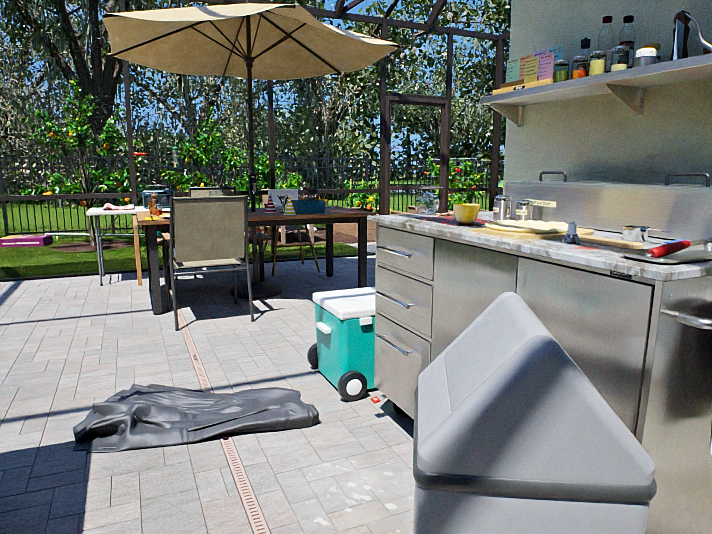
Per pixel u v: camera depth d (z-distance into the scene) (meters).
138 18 3.212
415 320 1.903
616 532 0.770
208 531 1.539
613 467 0.751
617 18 1.820
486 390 0.768
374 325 2.467
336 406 2.390
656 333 1.015
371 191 6.561
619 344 1.092
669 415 1.085
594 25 1.914
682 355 1.065
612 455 0.747
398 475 1.841
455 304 1.656
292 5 3.095
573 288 1.200
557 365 0.732
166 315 3.887
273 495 1.721
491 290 1.482
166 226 3.822
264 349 3.160
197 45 4.543
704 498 1.219
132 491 1.728
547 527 0.783
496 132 7.125
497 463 0.773
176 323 3.504
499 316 0.956
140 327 3.582
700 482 1.196
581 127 2.016
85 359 2.957
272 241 6.119
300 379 2.701
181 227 3.442
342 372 2.465
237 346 3.207
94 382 2.634
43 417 2.242
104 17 3.221
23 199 4.990
